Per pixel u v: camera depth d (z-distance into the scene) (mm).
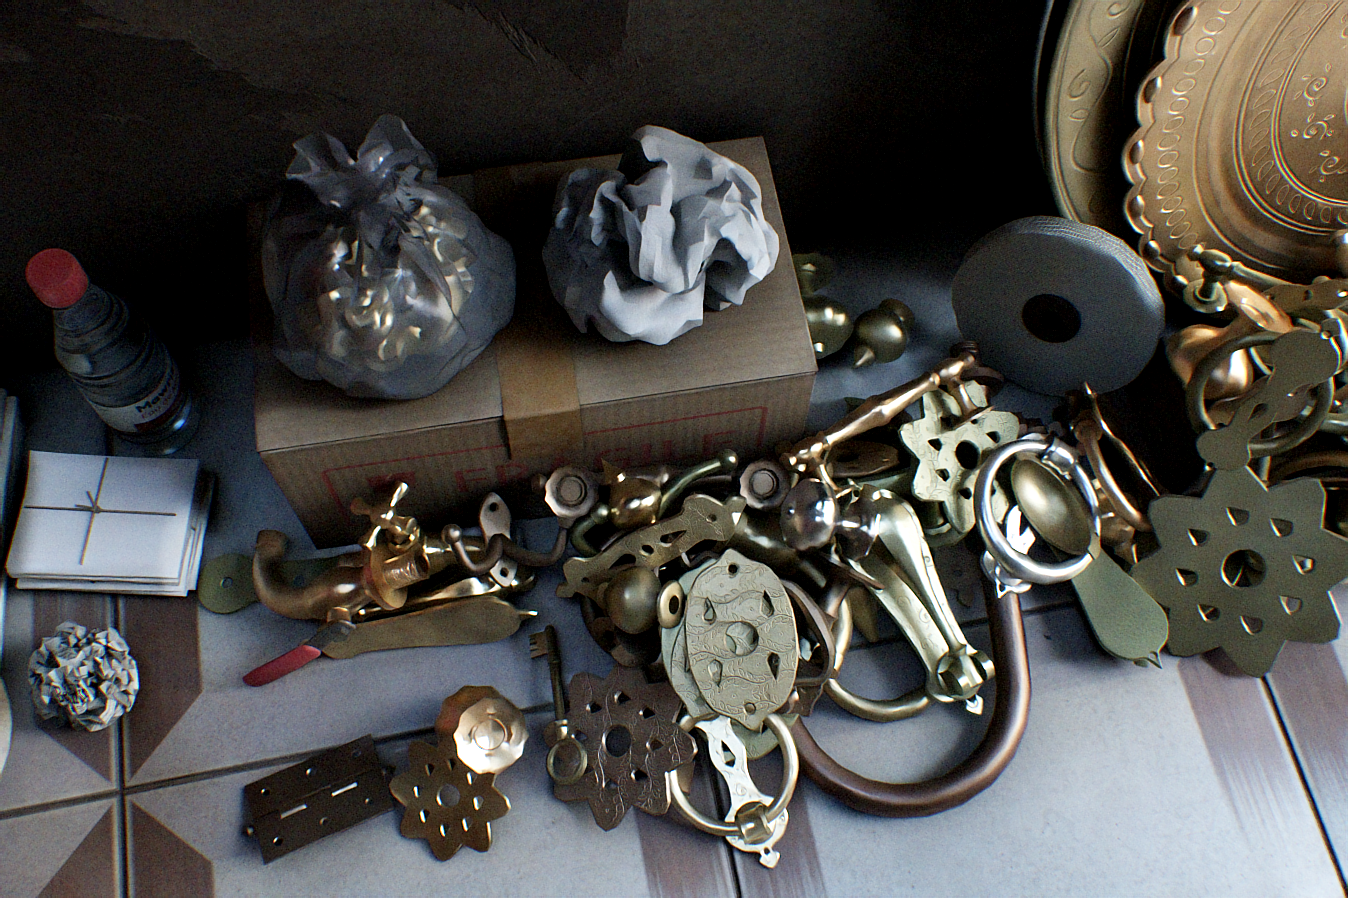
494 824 930
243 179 920
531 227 927
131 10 772
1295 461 965
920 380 970
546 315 899
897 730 959
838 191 1076
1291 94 928
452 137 925
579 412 876
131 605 992
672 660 911
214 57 816
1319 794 943
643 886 914
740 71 924
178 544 957
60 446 1044
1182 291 1028
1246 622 994
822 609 919
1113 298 971
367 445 872
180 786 938
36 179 879
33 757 946
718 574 910
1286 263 1042
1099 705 968
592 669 975
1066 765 950
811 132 1001
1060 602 1000
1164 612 991
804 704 926
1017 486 984
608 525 1021
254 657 977
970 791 918
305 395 874
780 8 877
